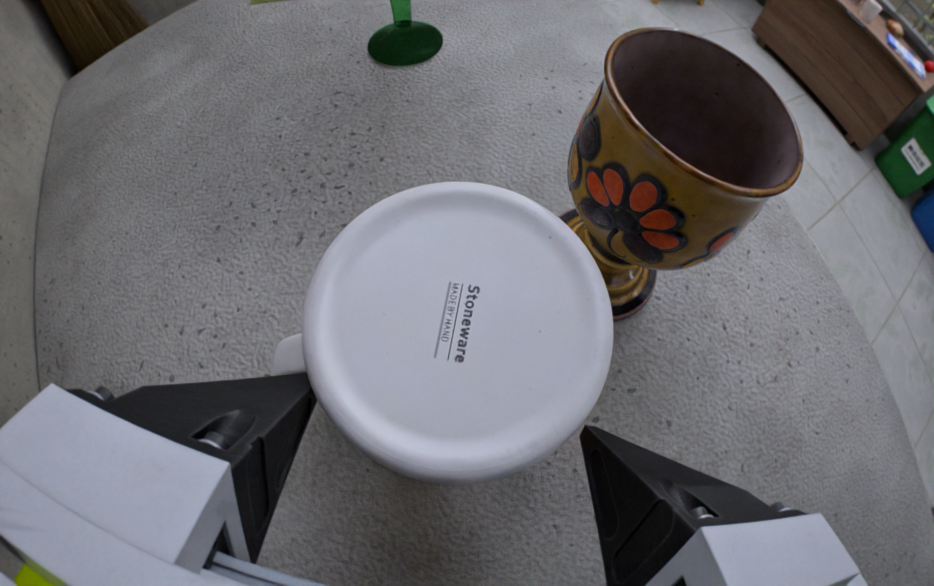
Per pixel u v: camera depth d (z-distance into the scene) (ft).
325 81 0.983
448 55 1.018
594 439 0.386
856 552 0.546
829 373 0.712
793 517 0.210
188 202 0.848
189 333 0.735
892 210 4.111
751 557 0.178
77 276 0.775
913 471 0.599
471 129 0.919
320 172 0.873
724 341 0.744
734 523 0.214
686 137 0.566
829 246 3.822
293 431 0.307
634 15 5.207
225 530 0.179
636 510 0.276
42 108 0.945
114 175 0.887
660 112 0.555
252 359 0.721
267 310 0.757
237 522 0.194
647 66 0.467
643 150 0.368
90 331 0.726
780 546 0.185
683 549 0.208
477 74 0.990
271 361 0.721
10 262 0.690
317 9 1.121
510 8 1.114
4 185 0.708
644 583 0.230
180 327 0.739
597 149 0.436
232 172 0.877
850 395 0.690
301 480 0.645
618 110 0.367
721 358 0.731
